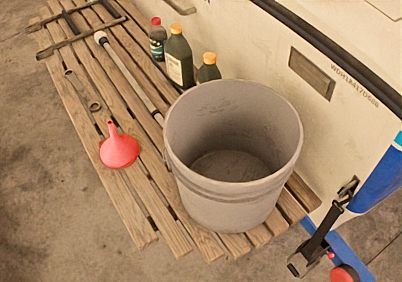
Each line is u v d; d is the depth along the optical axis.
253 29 0.936
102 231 1.768
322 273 1.578
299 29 0.753
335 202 0.913
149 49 1.409
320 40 0.708
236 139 1.037
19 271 1.627
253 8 0.889
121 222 1.797
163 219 0.955
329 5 0.693
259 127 0.963
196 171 1.037
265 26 0.882
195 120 0.941
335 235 1.196
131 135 1.138
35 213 1.837
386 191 0.829
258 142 1.006
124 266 1.650
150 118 1.179
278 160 0.955
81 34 1.471
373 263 1.581
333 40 0.694
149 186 1.020
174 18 1.361
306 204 0.962
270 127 0.930
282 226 0.926
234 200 0.755
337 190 0.918
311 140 0.933
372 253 1.614
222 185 0.697
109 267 1.648
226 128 1.006
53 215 1.828
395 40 0.625
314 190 1.025
